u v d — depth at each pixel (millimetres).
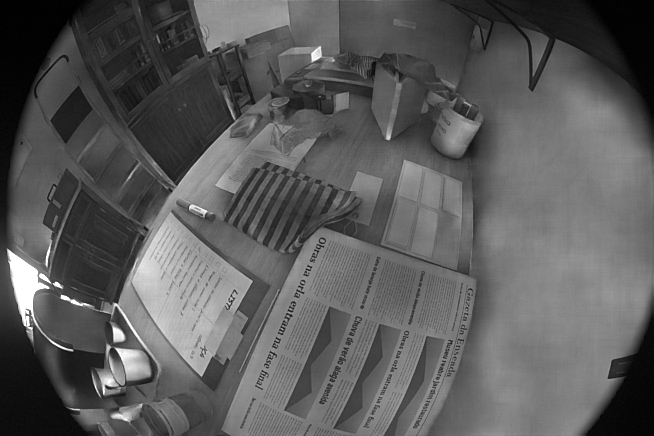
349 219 331
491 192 324
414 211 334
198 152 1412
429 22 446
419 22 465
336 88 533
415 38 538
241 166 401
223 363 206
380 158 403
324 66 552
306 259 258
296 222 326
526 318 132
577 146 89
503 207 268
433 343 196
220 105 1426
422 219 329
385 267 251
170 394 153
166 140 1042
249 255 302
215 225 330
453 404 159
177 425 76
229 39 1296
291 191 358
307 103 477
